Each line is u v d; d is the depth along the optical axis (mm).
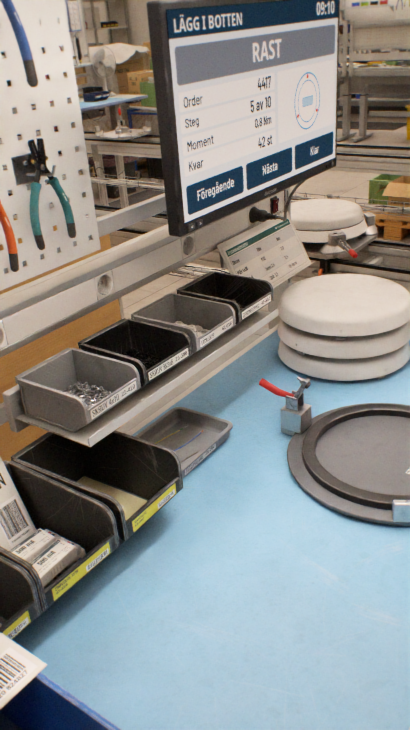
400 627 944
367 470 1233
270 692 869
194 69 1037
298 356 1578
